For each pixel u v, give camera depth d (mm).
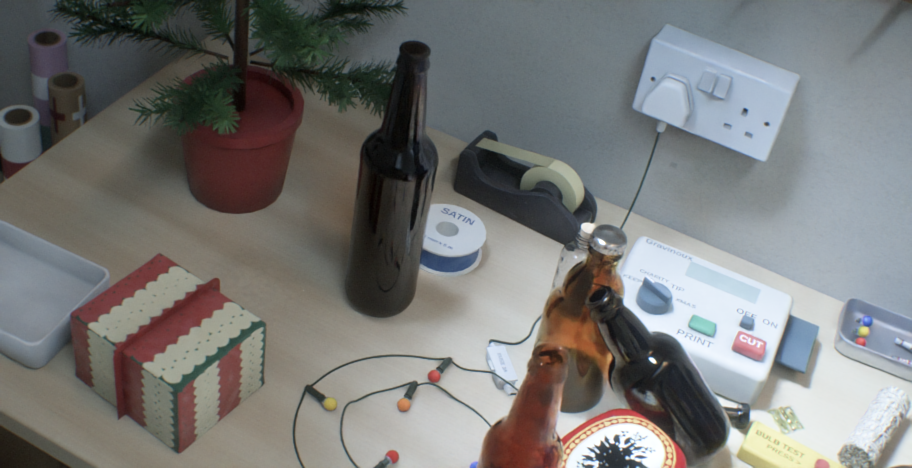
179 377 917
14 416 962
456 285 1160
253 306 1099
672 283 1137
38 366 997
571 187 1206
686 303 1118
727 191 1225
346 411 1019
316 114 1346
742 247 1254
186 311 972
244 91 1147
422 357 1078
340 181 1259
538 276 1187
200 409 950
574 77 1236
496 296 1156
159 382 916
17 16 1604
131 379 940
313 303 1113
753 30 1110
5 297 1056
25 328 1032
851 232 1180
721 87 1108
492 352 1078
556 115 1274
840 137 1128
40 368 1005
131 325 951
